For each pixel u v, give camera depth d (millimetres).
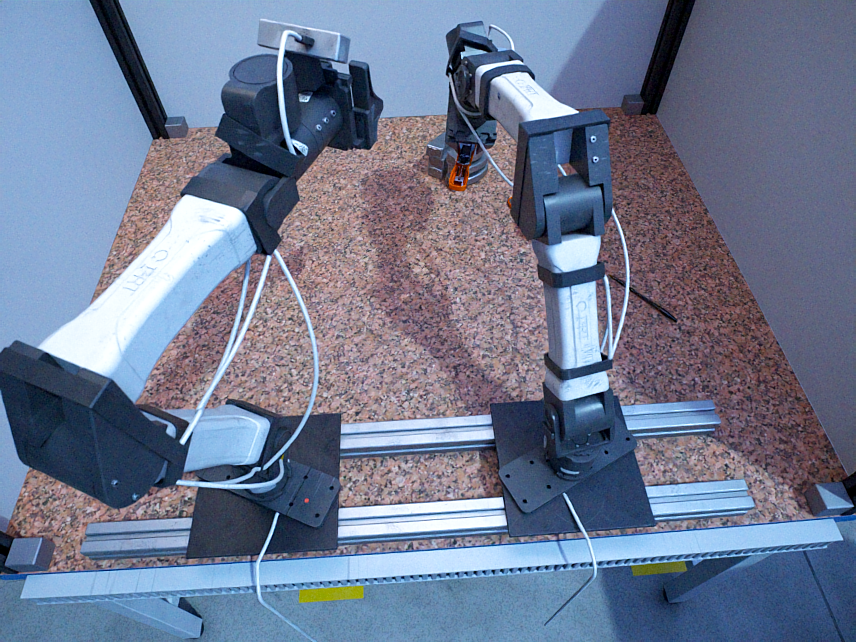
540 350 960
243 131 504
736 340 967
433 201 1192
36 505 807
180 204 490
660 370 933
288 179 528
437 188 1217
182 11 1148
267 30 547
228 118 501
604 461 780
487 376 931
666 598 1361
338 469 789
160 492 818
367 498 810
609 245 1108
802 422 872
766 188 970
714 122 1120
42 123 922
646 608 1357
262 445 656
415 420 840
